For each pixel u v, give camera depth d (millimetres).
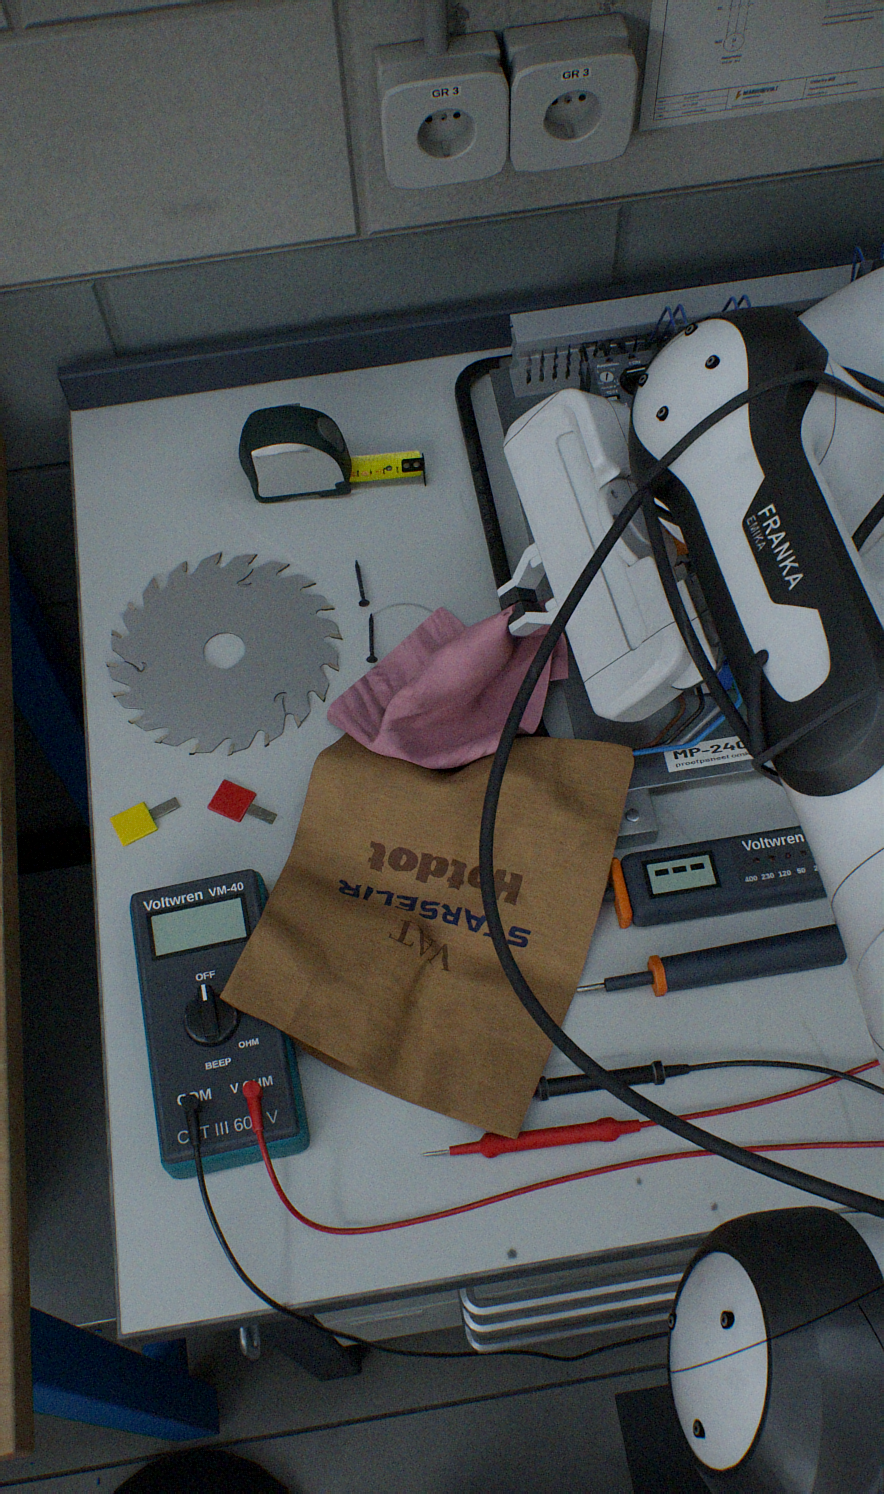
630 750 939
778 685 558
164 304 1102
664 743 942
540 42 932
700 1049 887
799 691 550
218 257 1071
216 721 1003
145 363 1109
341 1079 886
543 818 920
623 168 1059
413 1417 1616
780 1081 876
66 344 1121
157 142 976
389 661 1022
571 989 904
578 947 905
